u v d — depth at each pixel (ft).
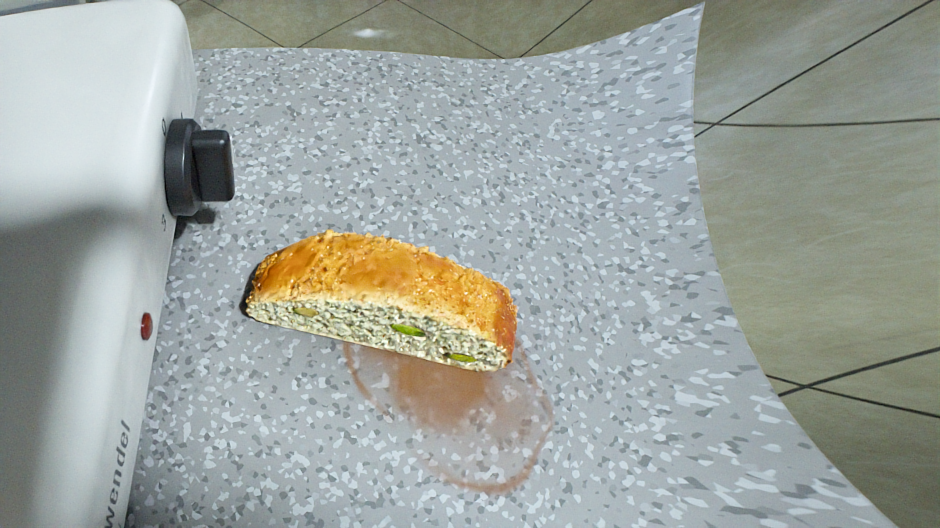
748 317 3.329
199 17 5.289
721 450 0.527
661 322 0.581
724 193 3.655
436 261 0.557
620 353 0.576
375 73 0.792
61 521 0.410
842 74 3.833
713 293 0.585
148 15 0.594
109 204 0.502
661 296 0.592
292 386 0.636
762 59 3.977
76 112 0.550
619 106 0.698
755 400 0.541
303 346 0.652
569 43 4.388
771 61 3.959
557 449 0.555
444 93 0.758
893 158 3.585
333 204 0.717
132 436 0.537
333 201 0.719
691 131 0.664
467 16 4.735
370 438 0.599
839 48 3.902
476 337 0.537
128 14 0.600
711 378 0.552
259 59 0.841
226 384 0.651
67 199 0.509
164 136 0.570
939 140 3.589
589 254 0.627
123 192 0.509
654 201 0.637
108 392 0.462
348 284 0.565
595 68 0.728
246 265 0.706
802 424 3.093
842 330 3.254
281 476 0.600
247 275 0.701
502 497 0.550
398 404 0.605
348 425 0.608
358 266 0.567
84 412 0.439
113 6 0.612
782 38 4.006
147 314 0.542
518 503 0.544
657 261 0.608
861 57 3.853
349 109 0.772
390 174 0.719
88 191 0.508
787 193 3.593
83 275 0.475
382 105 0.766
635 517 0.513
